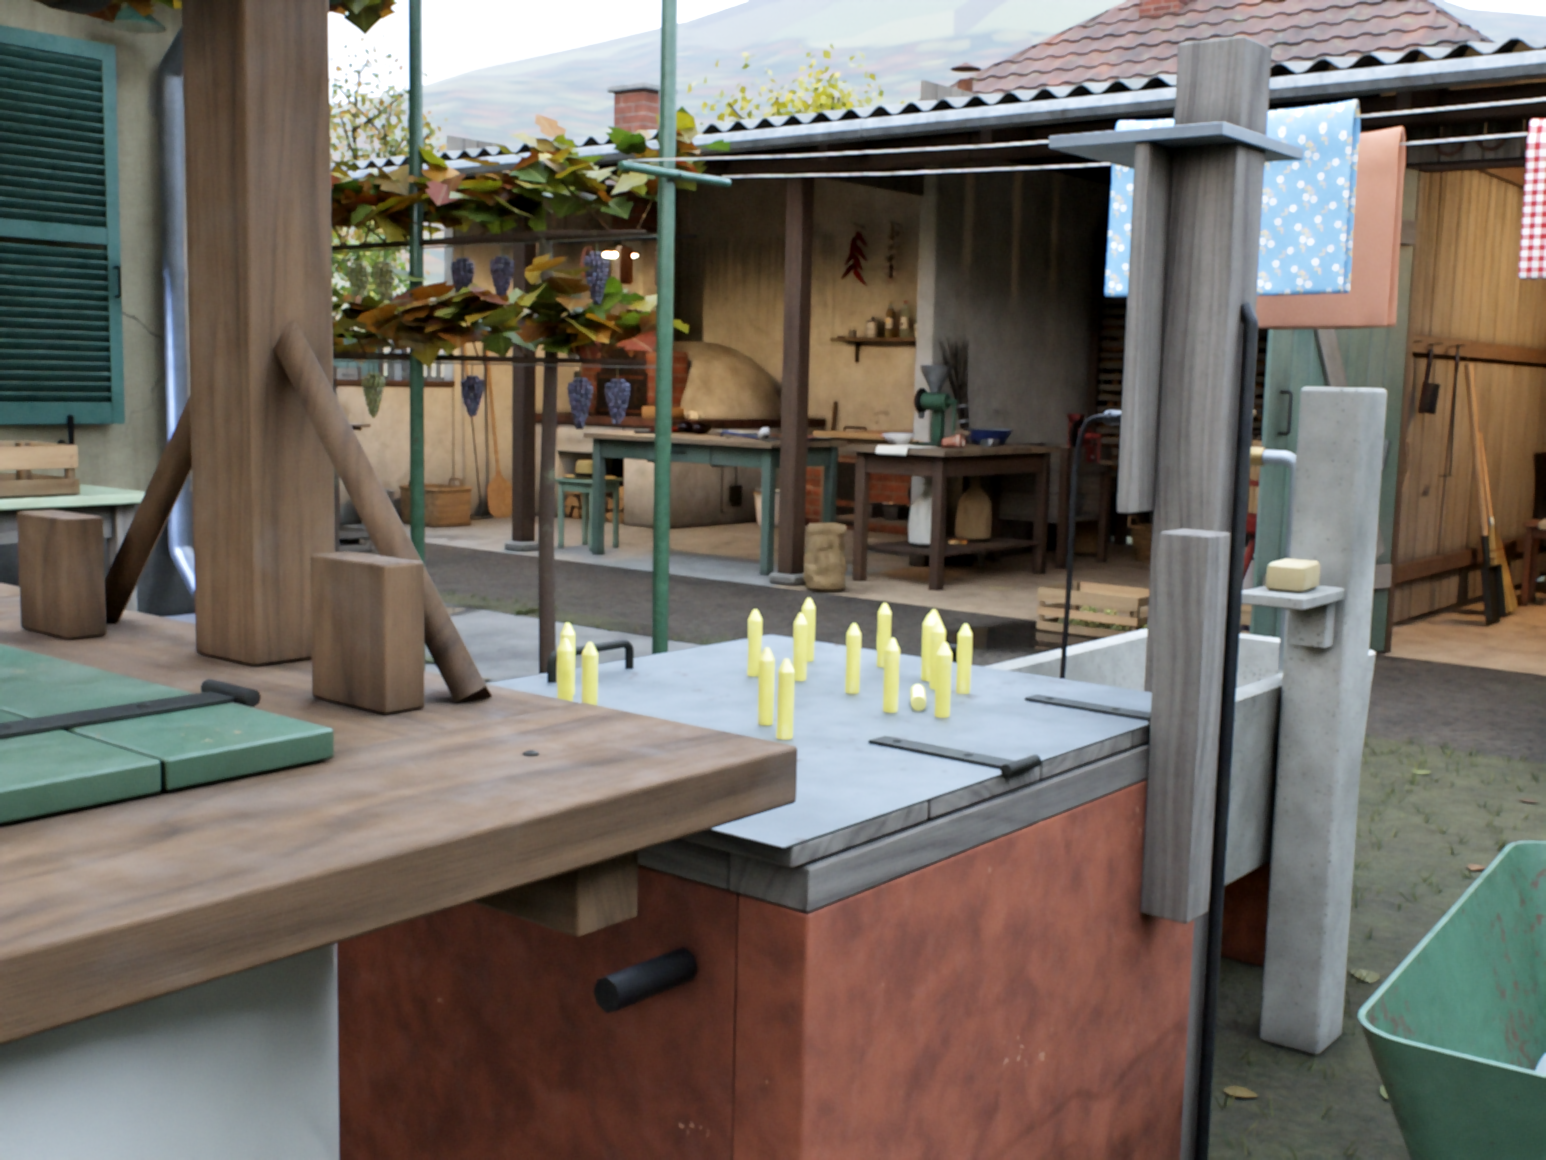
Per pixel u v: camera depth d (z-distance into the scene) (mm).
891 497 11785
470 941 1653
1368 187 3762
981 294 9910
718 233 13633
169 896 825
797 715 1863
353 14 6084
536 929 1587
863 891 1432
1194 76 2035
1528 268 3564
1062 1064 1764
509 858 982
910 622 7483
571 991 1562
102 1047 861
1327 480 2605
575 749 1170
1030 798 1650
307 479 1485
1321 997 2687
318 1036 1123
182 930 811
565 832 1017
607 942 1525
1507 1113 1300
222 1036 959
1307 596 2463
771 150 9024
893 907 1469
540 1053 1599
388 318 5502
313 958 1105
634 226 12196
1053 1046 1743
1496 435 8523
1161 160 2044
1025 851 1653
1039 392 10578
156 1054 900
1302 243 3455
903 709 1912
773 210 13241
